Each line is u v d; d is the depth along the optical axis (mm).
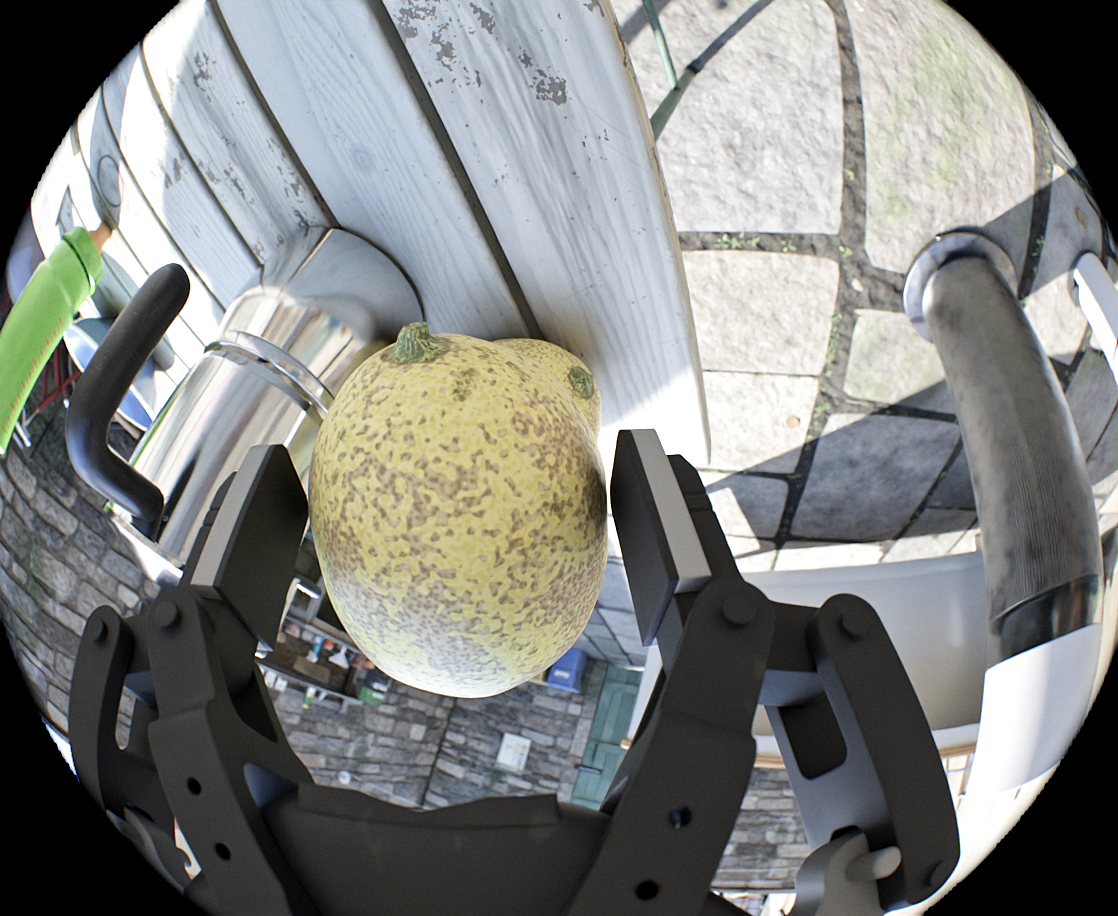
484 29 110
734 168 731
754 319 1005
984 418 515
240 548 66
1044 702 232
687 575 66
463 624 79
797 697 63
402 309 212
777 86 567
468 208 178
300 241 186
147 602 128
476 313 226
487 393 81
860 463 1283
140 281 265
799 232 793
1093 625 216
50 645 1026
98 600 1484
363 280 191
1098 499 900
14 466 945
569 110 132
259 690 63
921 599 1217
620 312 204
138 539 111
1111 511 873
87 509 1482
